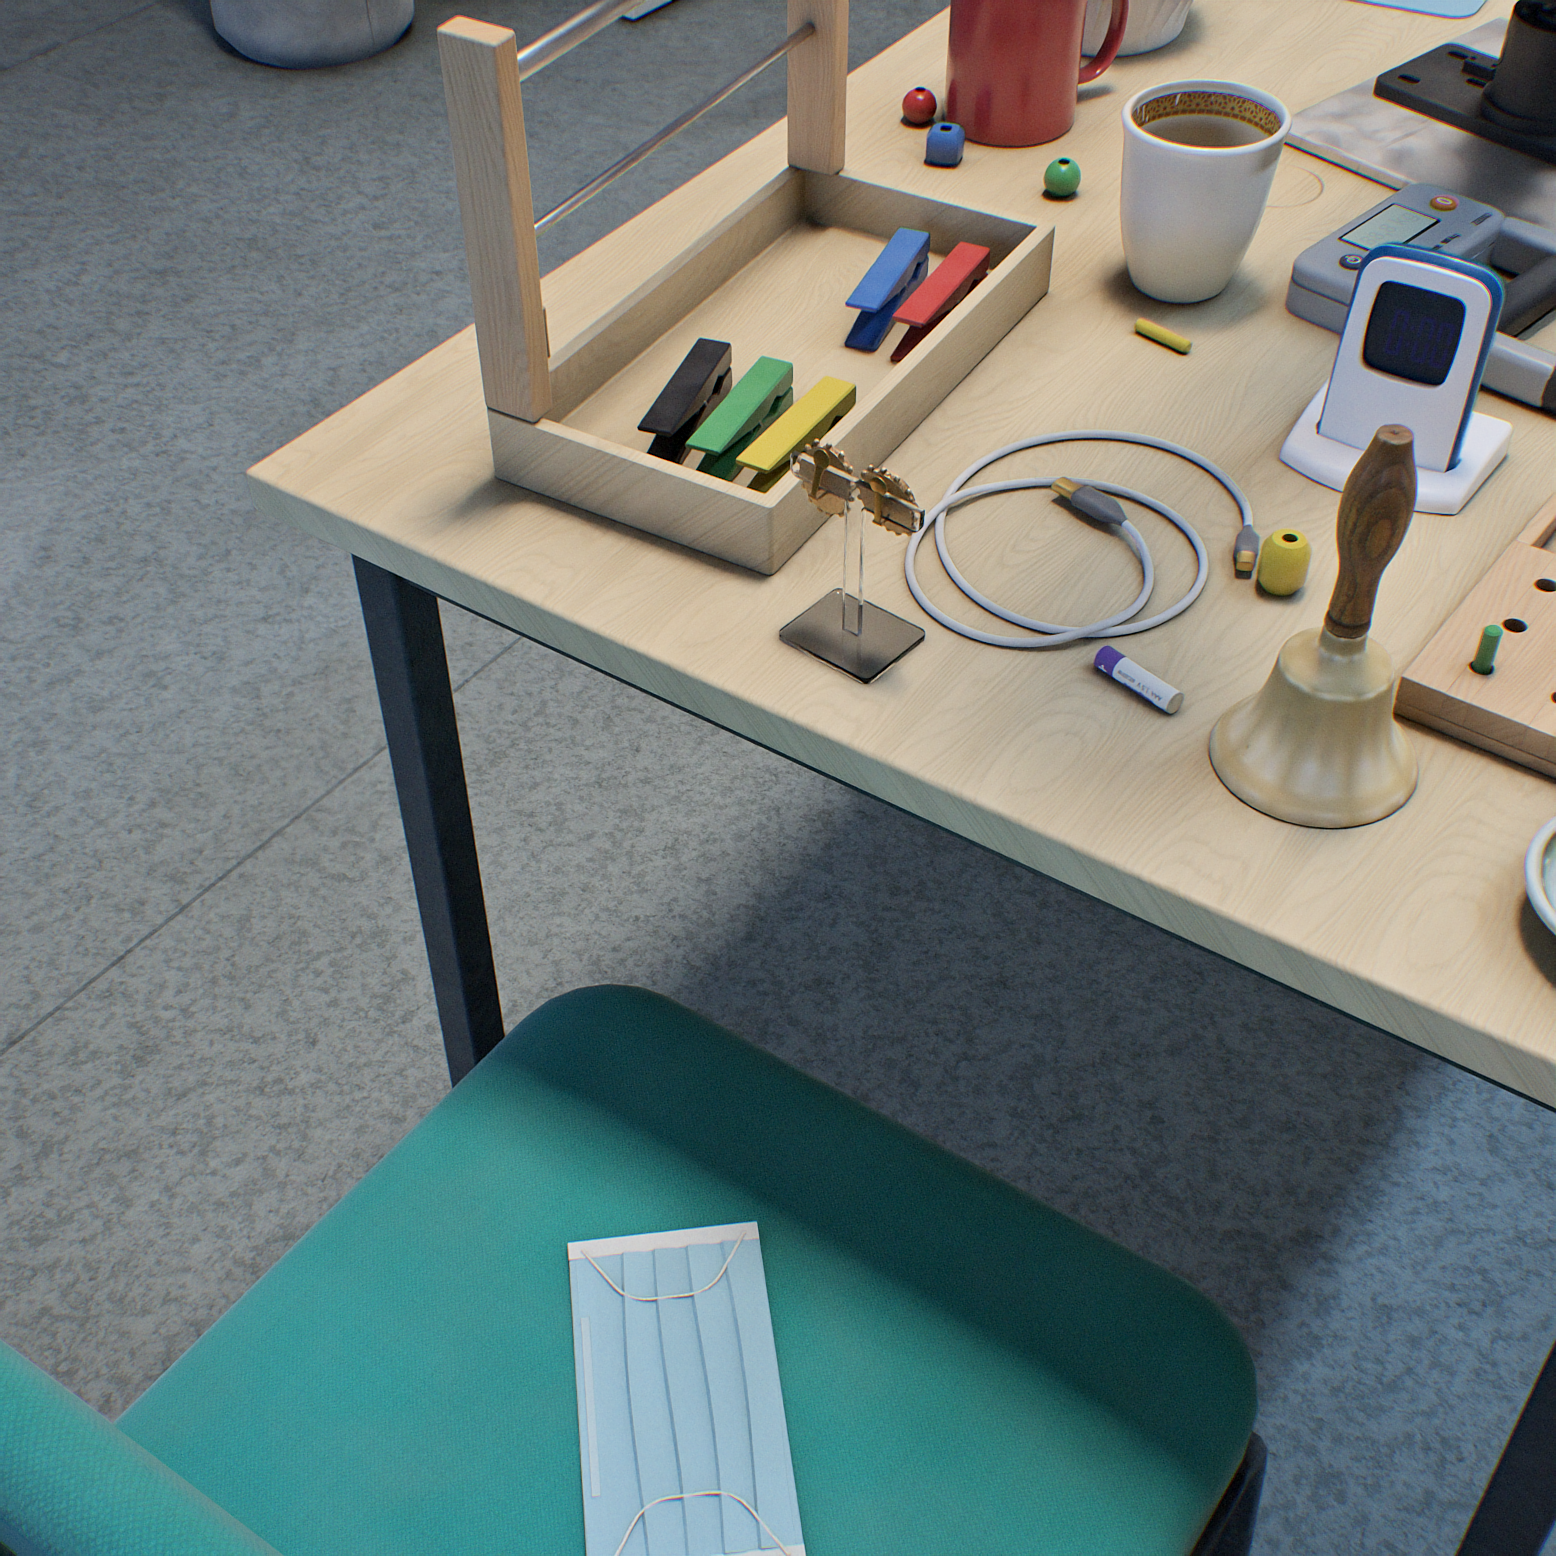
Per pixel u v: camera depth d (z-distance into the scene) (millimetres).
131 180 2802
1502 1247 1518
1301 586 900
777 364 990
